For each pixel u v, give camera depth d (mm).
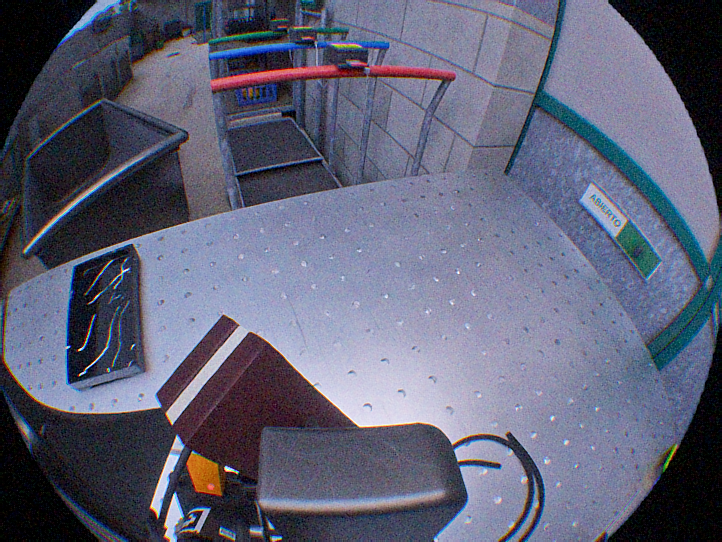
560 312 513
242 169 1554
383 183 700
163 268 491
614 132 553
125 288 436
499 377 429
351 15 1140
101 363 347
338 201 642
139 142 1191
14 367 280
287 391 120
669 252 477
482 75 678
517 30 530
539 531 258
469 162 859
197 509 173
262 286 491
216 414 96
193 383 110
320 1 1362
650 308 564
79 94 1808
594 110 586
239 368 105
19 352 309
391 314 482
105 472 63
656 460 269
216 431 96
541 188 873
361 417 377
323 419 138
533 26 523
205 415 94
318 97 1687
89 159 1489
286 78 542
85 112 1256
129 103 2852
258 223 581
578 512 264
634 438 332
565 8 465
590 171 678
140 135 1138
